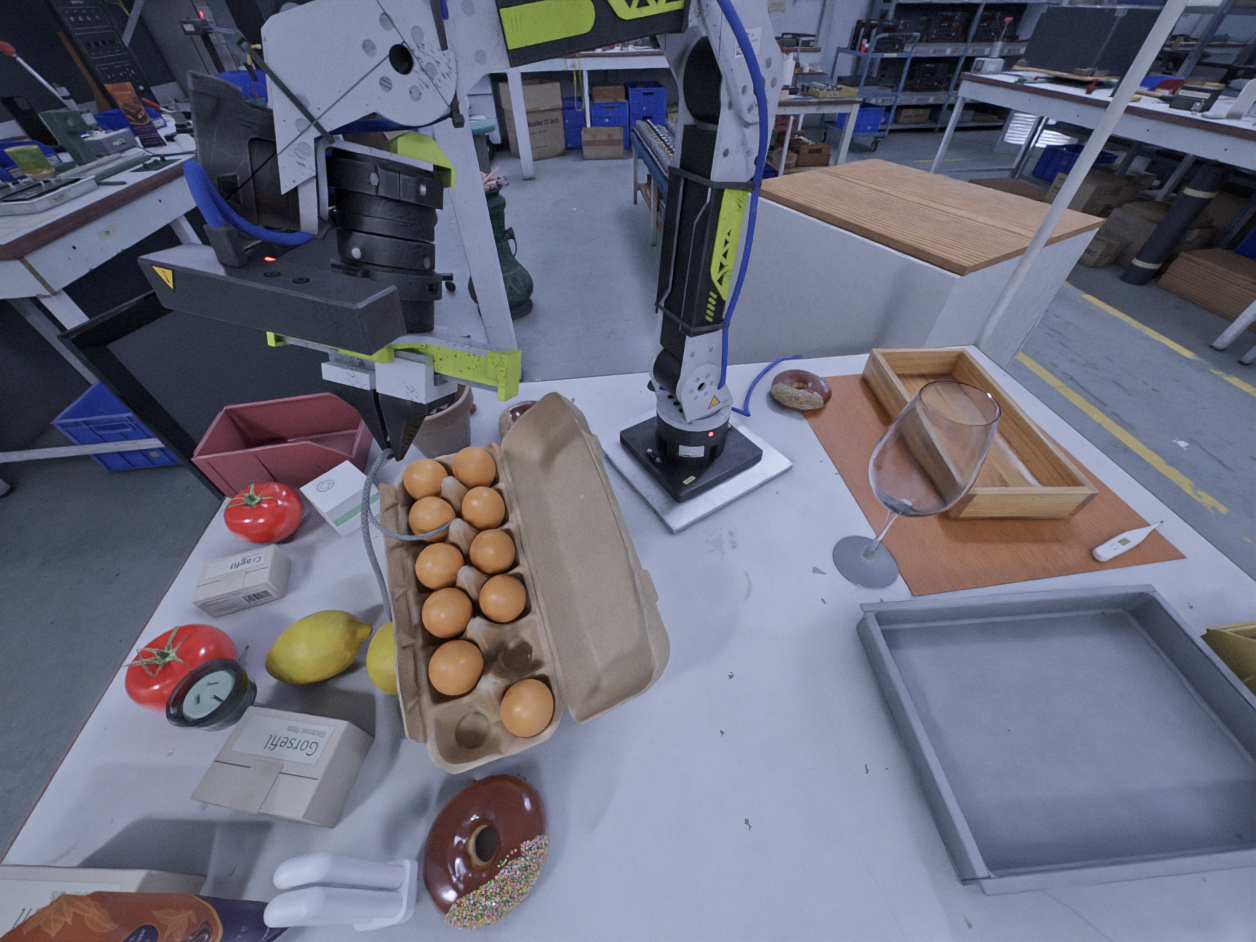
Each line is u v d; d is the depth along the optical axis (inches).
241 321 9.05
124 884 11.41
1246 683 15.62
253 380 55.74
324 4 8.01
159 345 45.94
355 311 8.21
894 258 44.64
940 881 13.07
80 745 15.69
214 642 16.20
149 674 14.76
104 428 66.04
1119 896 12.76
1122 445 68.45
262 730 14.22
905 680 16.80
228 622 18.82
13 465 68.16
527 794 13.82
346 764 14.43
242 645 18.14
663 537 21.56
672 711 16.33
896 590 19.51
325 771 13.52
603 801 14.51
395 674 15.21
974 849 12.35
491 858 13.06
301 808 12.84
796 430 26.68
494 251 66.28
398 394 12.40
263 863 13.50
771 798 14.51
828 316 53.97
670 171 15.96
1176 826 13.69
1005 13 194.72
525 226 136.11
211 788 13.17
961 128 229.03
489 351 11.80
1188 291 100.36
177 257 8.91
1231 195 105.85
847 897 12.87
